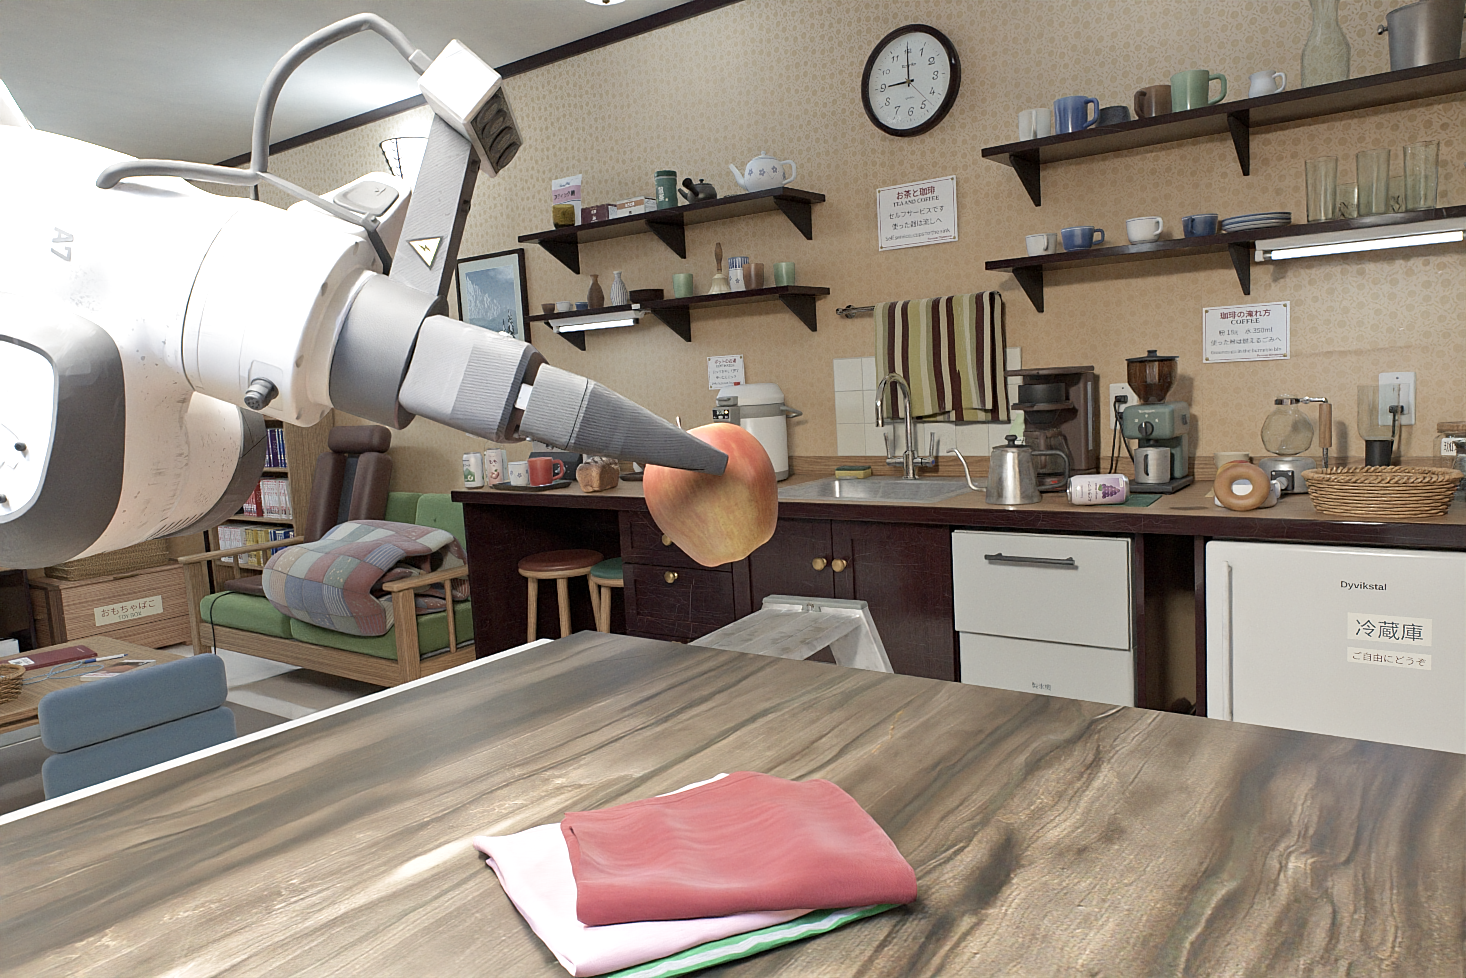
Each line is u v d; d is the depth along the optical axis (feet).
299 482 15.429
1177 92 7.656
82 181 1.343
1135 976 1.830
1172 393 8.533
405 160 13.660
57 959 2.100
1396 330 7.550
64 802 2.969
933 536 7.991
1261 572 6.538
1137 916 2.023
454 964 1.996
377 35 11.362
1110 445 8.886
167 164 1.377
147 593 16.256
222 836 2.649
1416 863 2.162
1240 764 2.723
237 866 2.472
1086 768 2.757
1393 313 7.549
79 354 1.315
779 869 2.044
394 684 11.384
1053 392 8.201
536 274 12.860
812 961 1.935
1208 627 6.775
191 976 2.008
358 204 1.537
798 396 10.745
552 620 12.451
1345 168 7.619
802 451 10.798
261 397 1.367
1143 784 2.634
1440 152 7.269
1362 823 2.353
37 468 1.314
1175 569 7.754
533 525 12.181
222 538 16.848
